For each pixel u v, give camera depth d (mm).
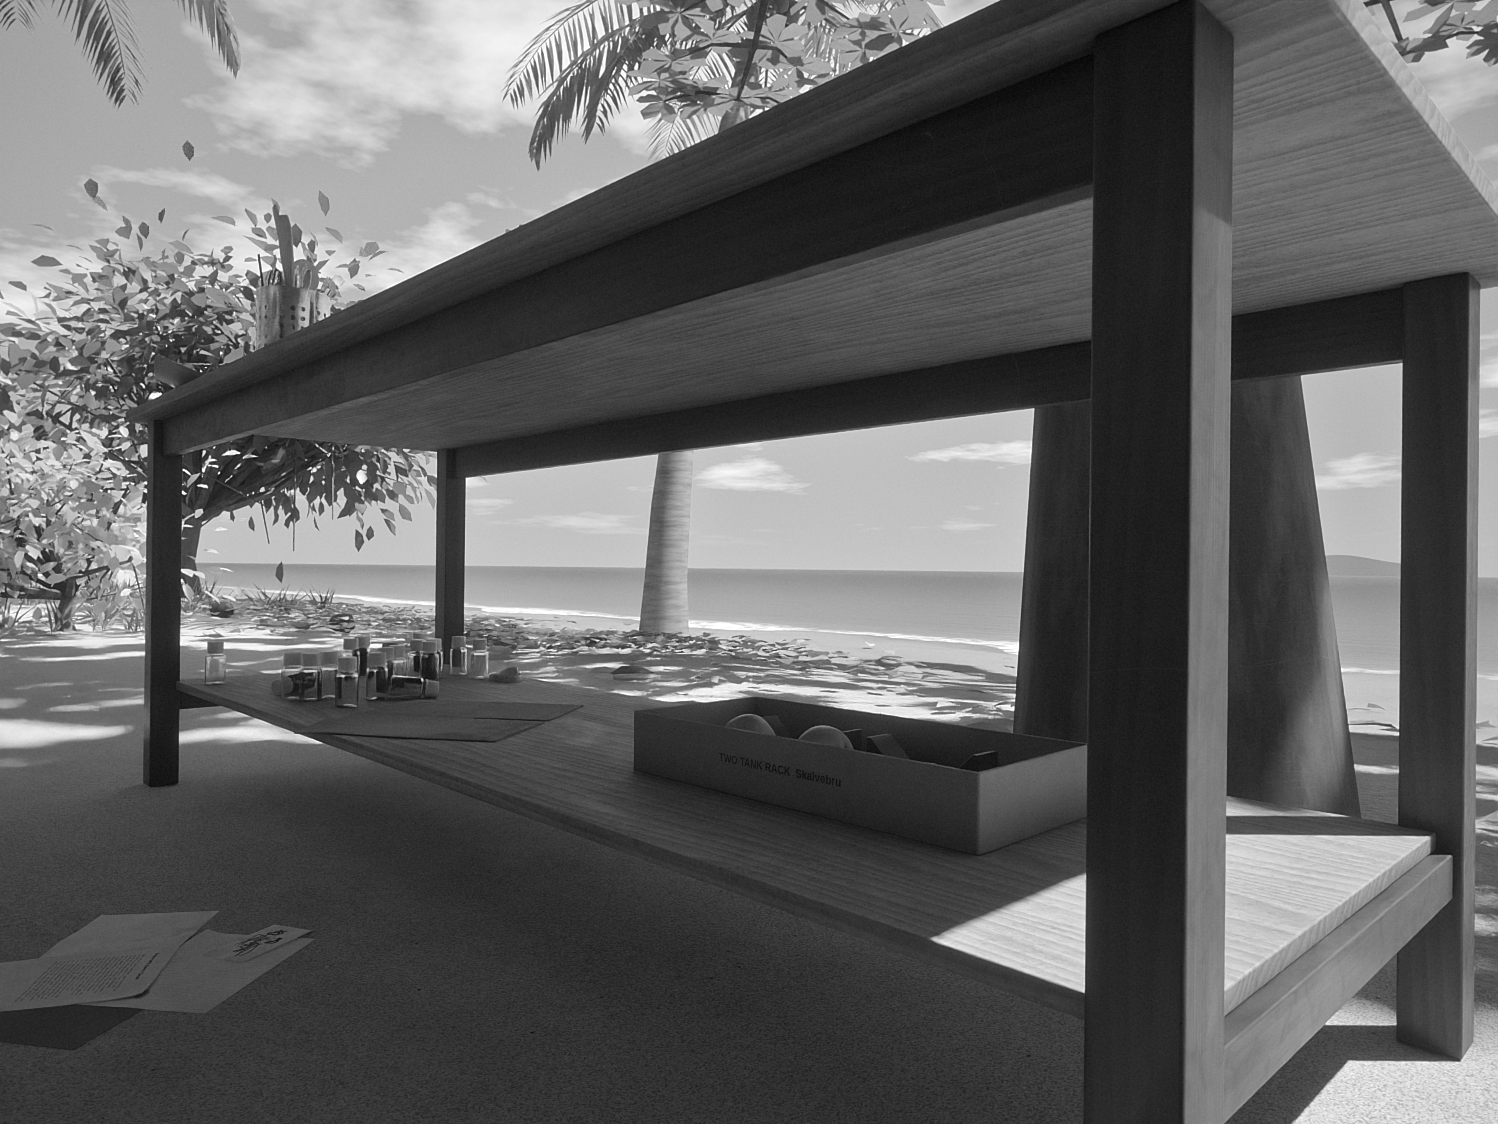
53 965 1147
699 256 815
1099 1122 538
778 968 1166
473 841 1688
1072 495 1930
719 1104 869
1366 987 1131
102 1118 837
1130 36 531
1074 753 1001
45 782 2100
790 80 7289
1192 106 507
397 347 1239
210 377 1659
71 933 1251
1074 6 521
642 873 1522
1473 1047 990
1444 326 976
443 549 2526
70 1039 973
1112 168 538
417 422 2067
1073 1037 1002
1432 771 979
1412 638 992
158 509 2071
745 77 7004
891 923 708
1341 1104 881
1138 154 527
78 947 1201
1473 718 987
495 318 1060
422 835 1722
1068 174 575
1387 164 715
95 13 10753
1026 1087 904
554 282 976
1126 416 531
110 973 1126
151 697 2064
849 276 1003
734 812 1024
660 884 1471
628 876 1507
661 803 1060
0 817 1811
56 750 2456
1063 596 1931
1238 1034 582
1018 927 703
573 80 10604
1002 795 904
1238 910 743
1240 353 1131
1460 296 966
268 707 1731
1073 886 796
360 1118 841
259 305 1707
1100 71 543
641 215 836
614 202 820
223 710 3151
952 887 790
